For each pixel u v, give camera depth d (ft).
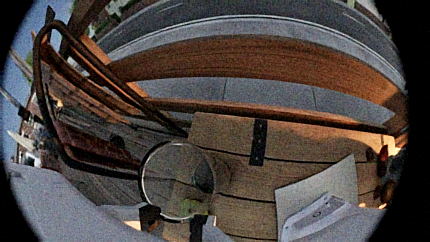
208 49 0.798
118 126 4.632
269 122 1.093
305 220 0.513
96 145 1.459
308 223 0.452
